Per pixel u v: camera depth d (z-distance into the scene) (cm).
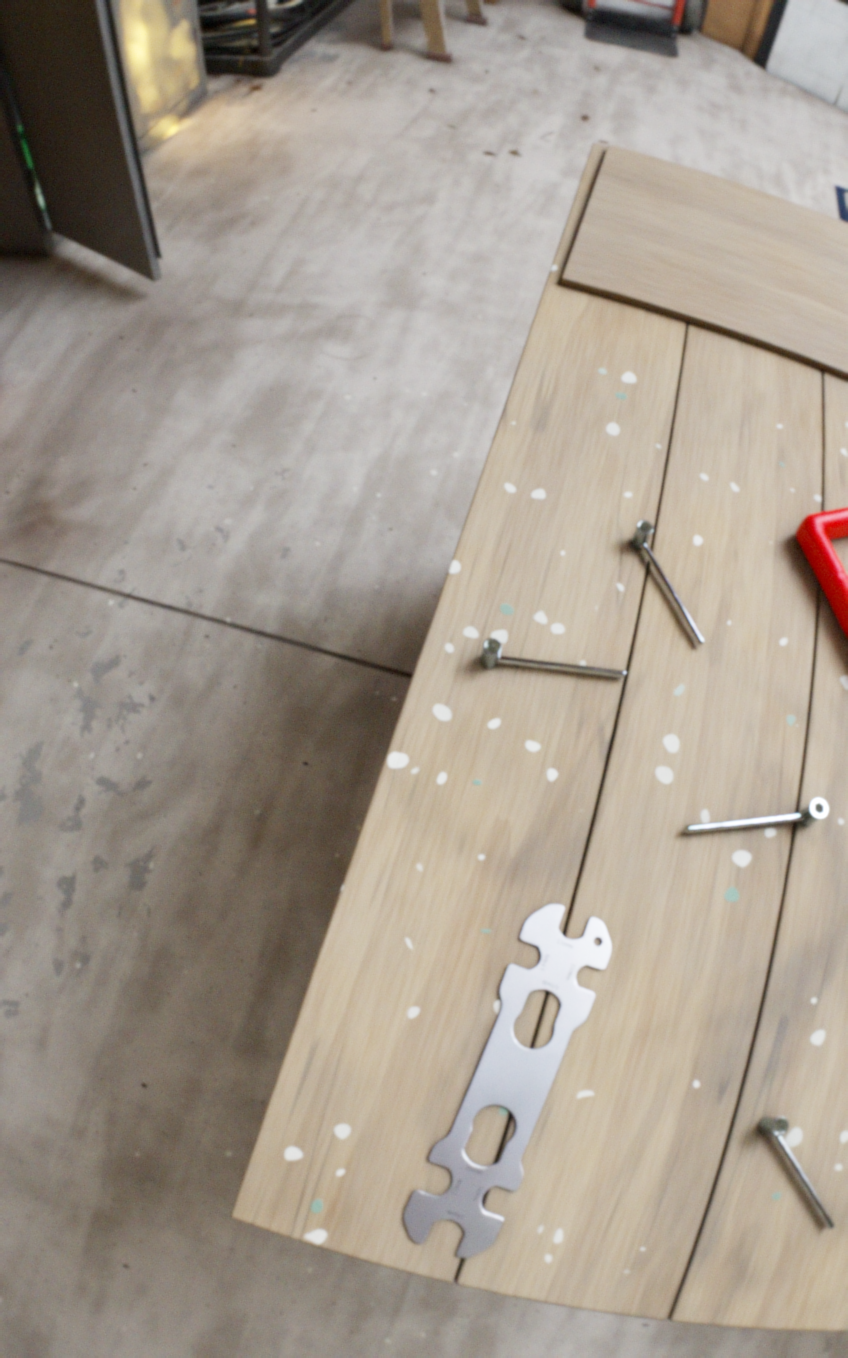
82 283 183.4
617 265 69.4
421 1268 39.5
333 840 131.1
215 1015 119.7
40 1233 103.8
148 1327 98.7
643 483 60.3
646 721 52.8
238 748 136.8
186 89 213.0
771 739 52.4
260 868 129.0
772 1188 41.0
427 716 52.7
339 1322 100.7
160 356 172.0
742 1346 97.2
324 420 164.2
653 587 56.7
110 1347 96.6
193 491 157.0
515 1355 98.5
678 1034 45.0
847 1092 43.2
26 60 132.3
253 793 133.8
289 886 128.0
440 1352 98.8
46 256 188.5
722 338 67.3
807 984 46.0
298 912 126.5
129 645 143.8
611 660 54.4
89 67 124.8
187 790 133.8
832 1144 41.9
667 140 216.9
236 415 164.7
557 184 201.9
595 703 53.2
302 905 126.9
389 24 228.1
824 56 230.5
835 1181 40.9
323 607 147.2
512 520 58.6
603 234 71.4
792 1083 43.6
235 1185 109.3
